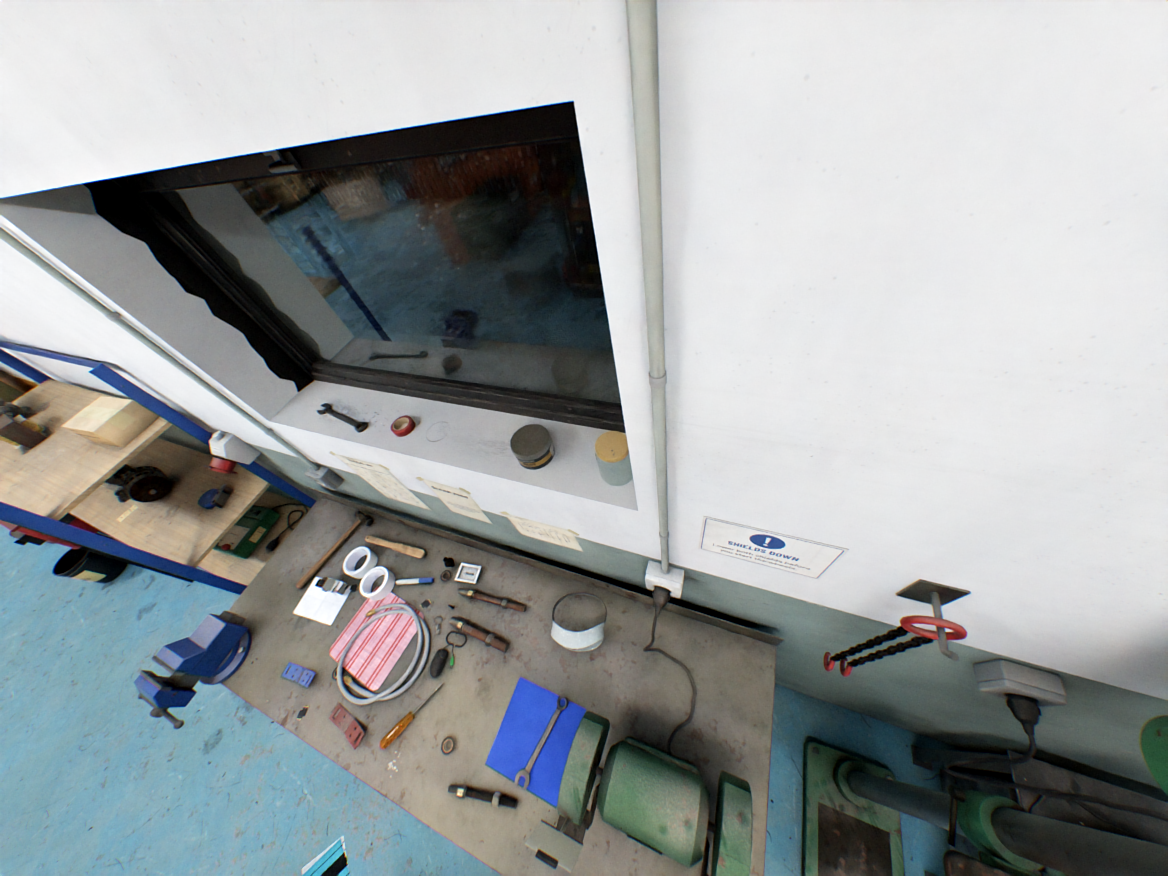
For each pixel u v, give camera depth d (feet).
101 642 7.693
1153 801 2.983
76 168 1.522
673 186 0.847
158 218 2.568
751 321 1.044
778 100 0.679
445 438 2.967
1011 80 0.571
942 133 0.641
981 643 2.127
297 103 0.990
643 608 3.645
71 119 1.313
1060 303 0.770
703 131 0.752
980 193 0.683
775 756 4.874
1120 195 0.624
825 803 4.426
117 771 6.133
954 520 1.397
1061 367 0.864
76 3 0.973
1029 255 0.727
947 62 0.579
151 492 5.308
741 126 0.725
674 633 3.466
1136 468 0.992
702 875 2.367
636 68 0.664
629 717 3.141
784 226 0.835
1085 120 0.576
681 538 2.392
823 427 1.259
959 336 0.889
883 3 0.557
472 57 0.783
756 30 0.622
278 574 4.623
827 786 4.509
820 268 0.877
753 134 0.729
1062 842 1.936
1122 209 0.636
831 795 4.457
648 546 2.706
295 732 3.512
